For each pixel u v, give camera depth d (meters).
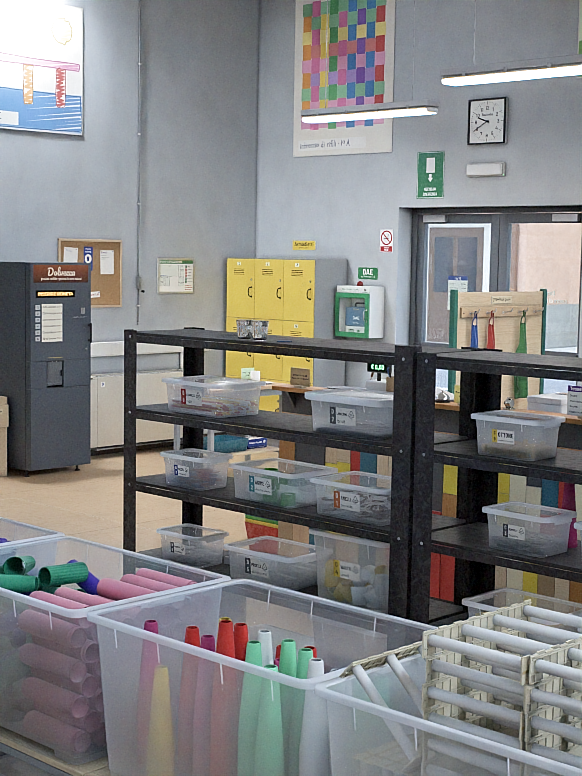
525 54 10.974
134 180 12.106
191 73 12.485
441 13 11.535
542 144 10.915
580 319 10.770
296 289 12.289
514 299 9.416
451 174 11.567
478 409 5.050
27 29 11.149
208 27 12.588
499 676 2.960
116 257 12.016
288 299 12.367
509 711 2.635
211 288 12.891
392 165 12.013
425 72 11.693
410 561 4.862
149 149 12.201
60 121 11.464
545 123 10.883
